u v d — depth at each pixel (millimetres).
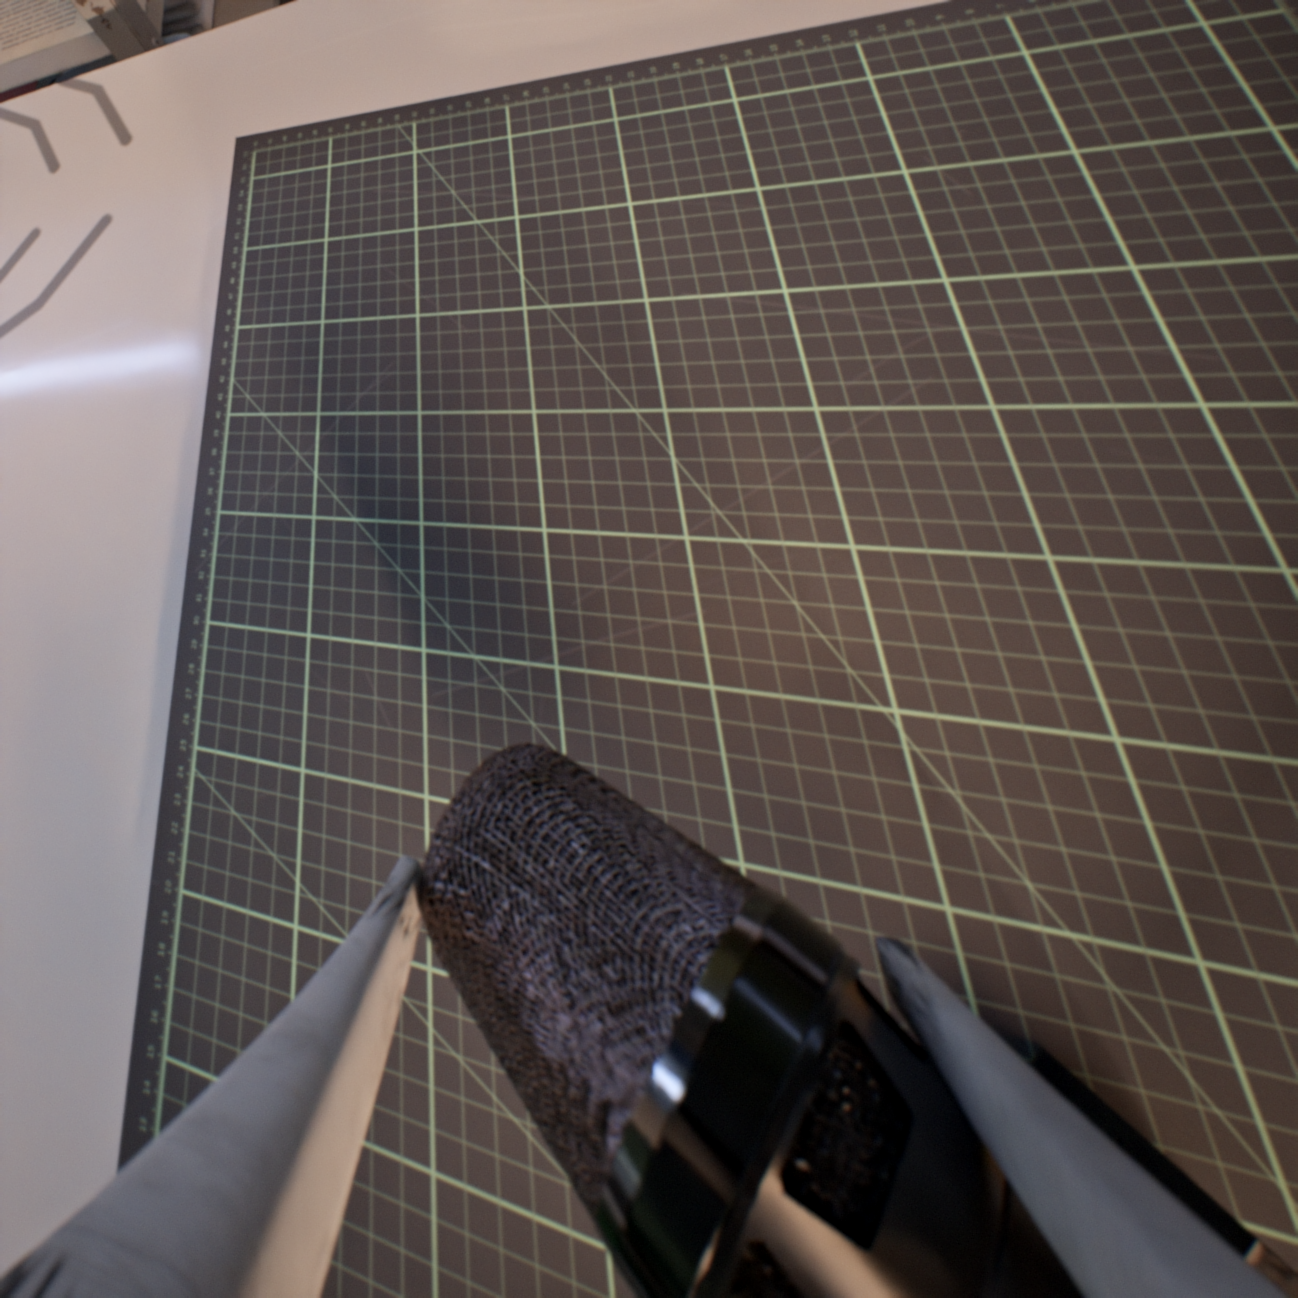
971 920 181
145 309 385
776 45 299
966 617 204
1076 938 173
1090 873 176
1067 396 215
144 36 567
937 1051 75
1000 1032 172
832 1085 72
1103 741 184
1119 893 173
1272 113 224
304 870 245
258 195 383
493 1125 200
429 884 103
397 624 265
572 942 86
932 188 253
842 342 245
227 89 432
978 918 181
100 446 359
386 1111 211
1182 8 245
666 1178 70
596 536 251
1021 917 178
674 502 245
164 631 304
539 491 264
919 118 265
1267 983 160
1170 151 230
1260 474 193
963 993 177
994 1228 63
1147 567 194
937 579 210
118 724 295
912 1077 72
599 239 295
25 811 296
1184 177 226
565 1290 183
